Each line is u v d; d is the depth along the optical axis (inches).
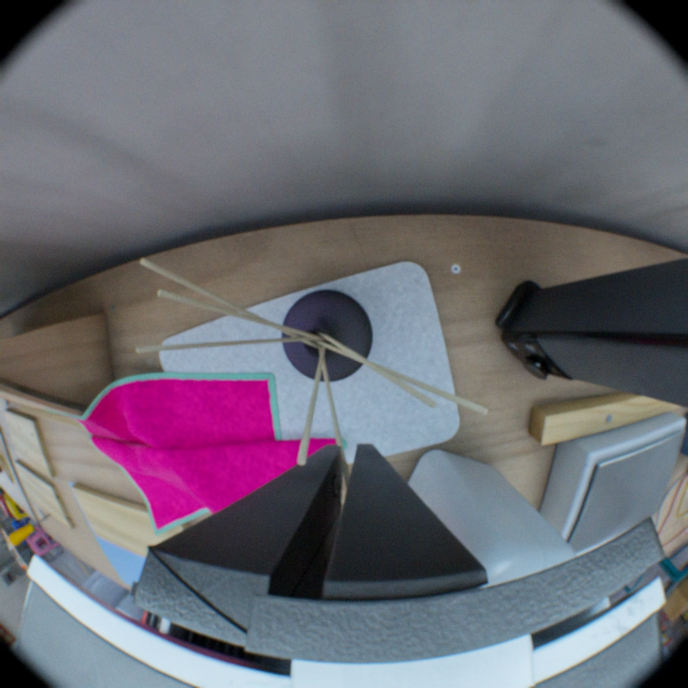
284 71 3.01
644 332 3.13
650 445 6.55
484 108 3.82
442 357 9.58
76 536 15.86
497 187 7.79
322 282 9.83
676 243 7.87
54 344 7.88
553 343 6.31
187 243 12.40
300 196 8.88
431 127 4.84
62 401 12.63
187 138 4.34
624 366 4.00
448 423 9.89
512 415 9.75
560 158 4.98
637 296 3.57
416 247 9.31
